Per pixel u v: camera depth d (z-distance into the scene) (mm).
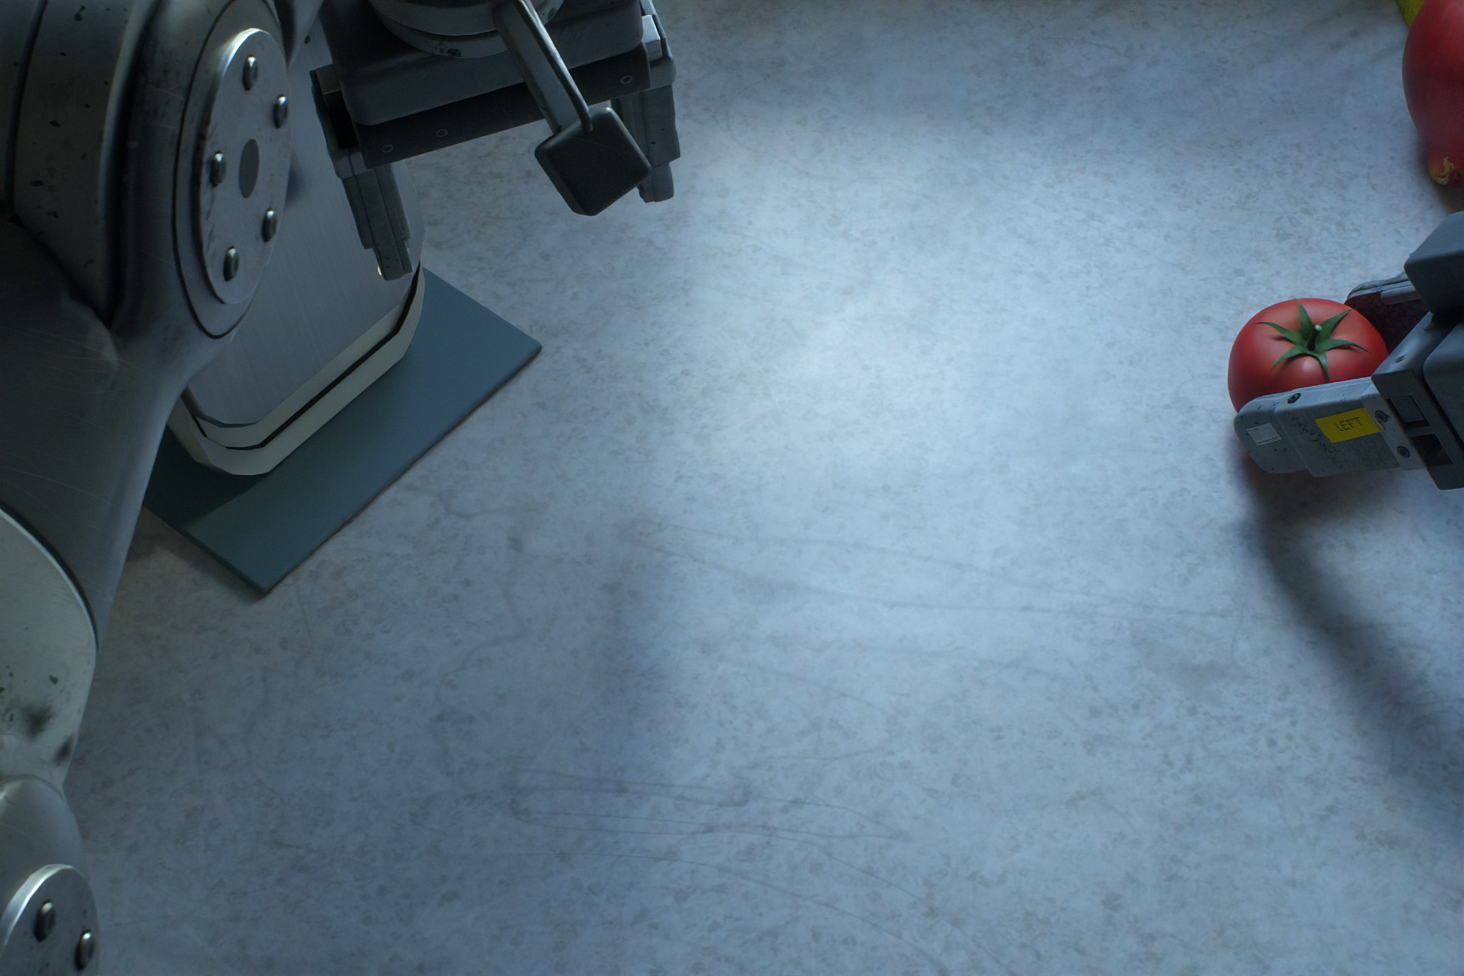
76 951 466
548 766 934
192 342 504
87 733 945
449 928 897
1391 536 988
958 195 1094
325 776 933
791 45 1148
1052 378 1036
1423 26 1071
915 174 1102
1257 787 925
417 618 973
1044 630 966
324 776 933
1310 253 1073
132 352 486
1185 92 1128
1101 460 1012
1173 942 890
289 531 992
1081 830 916
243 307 530
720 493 1005
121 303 482
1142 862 908
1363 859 908
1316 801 922
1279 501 999
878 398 1031
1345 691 948
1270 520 994
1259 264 1070
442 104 848
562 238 1083
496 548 991
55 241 476
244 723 947
